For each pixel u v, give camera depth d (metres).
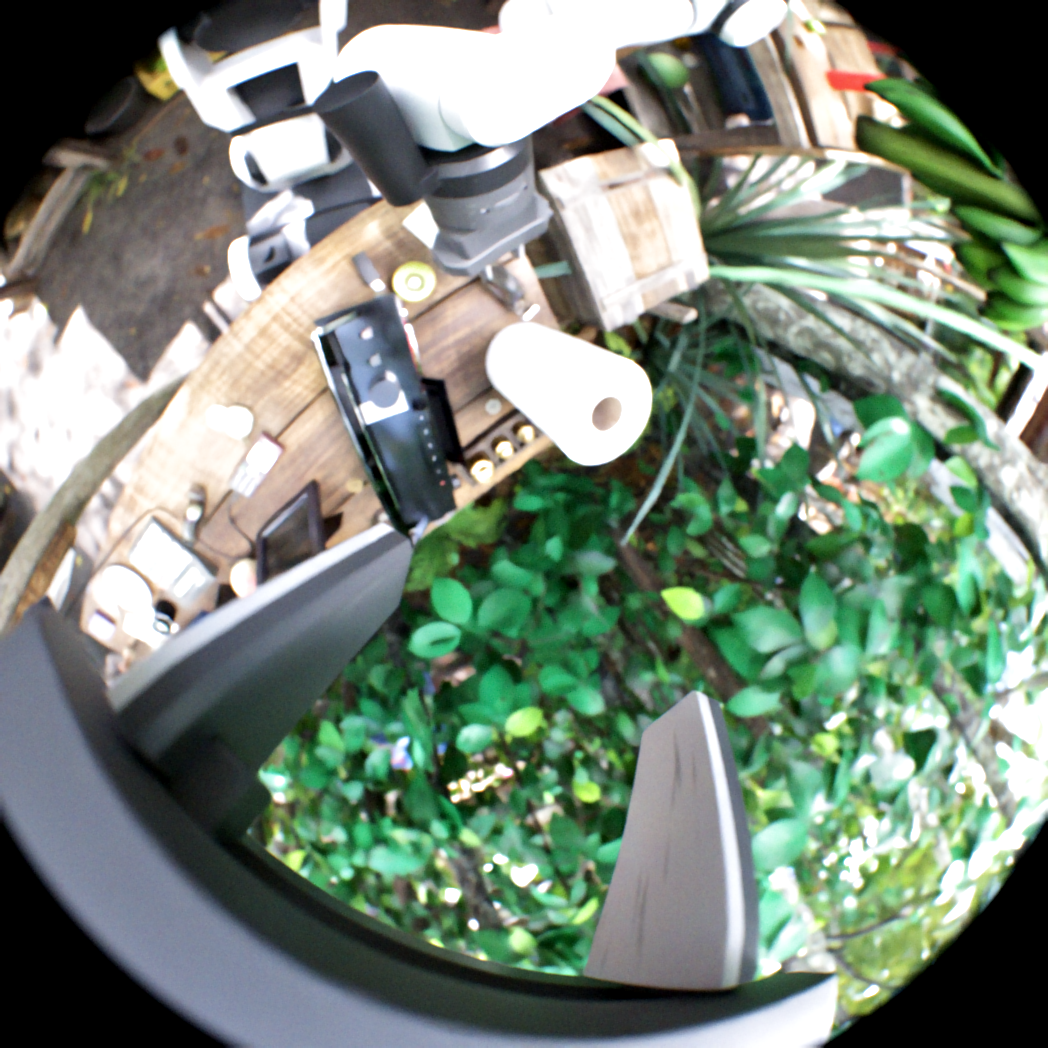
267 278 0.614
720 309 1.011
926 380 0.433
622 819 0.791
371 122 0.074
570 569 1.083
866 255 0.230
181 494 0.378
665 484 2.036
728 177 0.944
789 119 0.207
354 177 0.546
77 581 0.750
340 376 0.273
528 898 0.650
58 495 0.140
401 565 0.065
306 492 0.472
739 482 1.316
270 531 0.477
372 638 1.976
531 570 1.057
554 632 1.103
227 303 0.696
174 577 0.425
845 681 0.503
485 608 1.012
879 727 0.472
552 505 1.102
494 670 1.013
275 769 0.989
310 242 0.608
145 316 0.533
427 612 2.030
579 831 0.731
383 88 0.059
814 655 0.589
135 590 0.395
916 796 0.343
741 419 1.987
